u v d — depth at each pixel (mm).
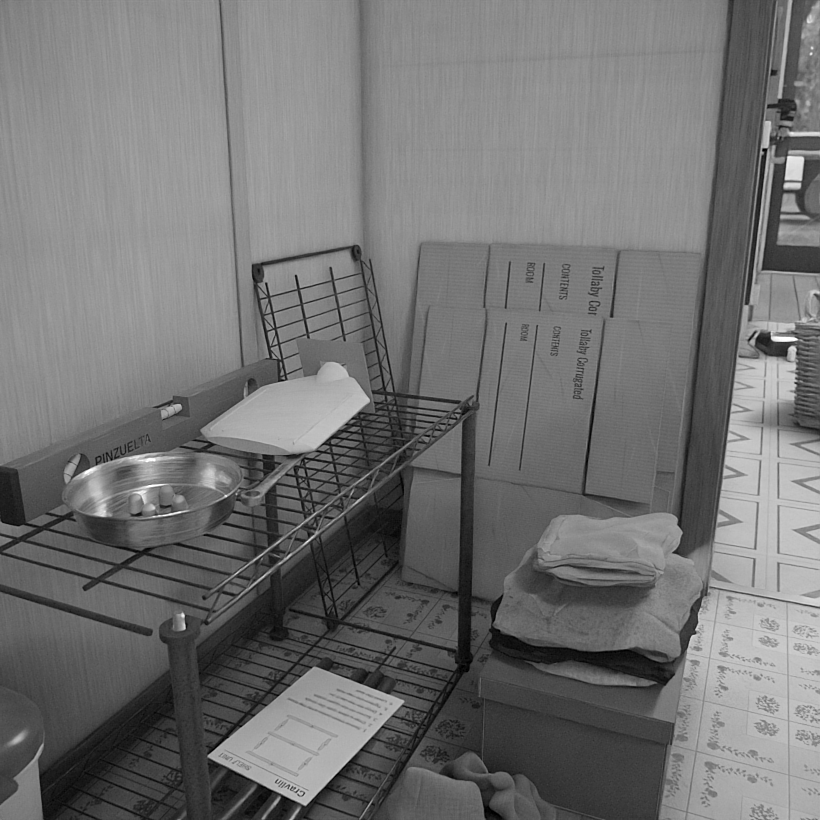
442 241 1441
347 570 1517
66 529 915
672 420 1296
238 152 1115
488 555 1400
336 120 1361
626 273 1310
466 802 783
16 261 810
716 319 1275
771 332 3225
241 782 990
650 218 1286
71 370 894
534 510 1363
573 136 1300
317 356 1000
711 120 1211
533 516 1364
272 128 1193
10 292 808
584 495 1365
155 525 621
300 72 1243
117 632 1013
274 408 920
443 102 1371
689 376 1328
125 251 949
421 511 1447
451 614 1367
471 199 1398
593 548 970
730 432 2299
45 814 923
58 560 909
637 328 1300
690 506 1375
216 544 1189
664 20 1199
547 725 921
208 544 1170
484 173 1376
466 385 1413
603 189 1303
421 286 1456
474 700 1145
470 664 1229
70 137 853
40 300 844
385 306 1524
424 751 1044
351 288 1484
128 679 1042
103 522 619
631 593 969
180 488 744
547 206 1348
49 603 572
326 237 1378
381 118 1425
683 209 1262
